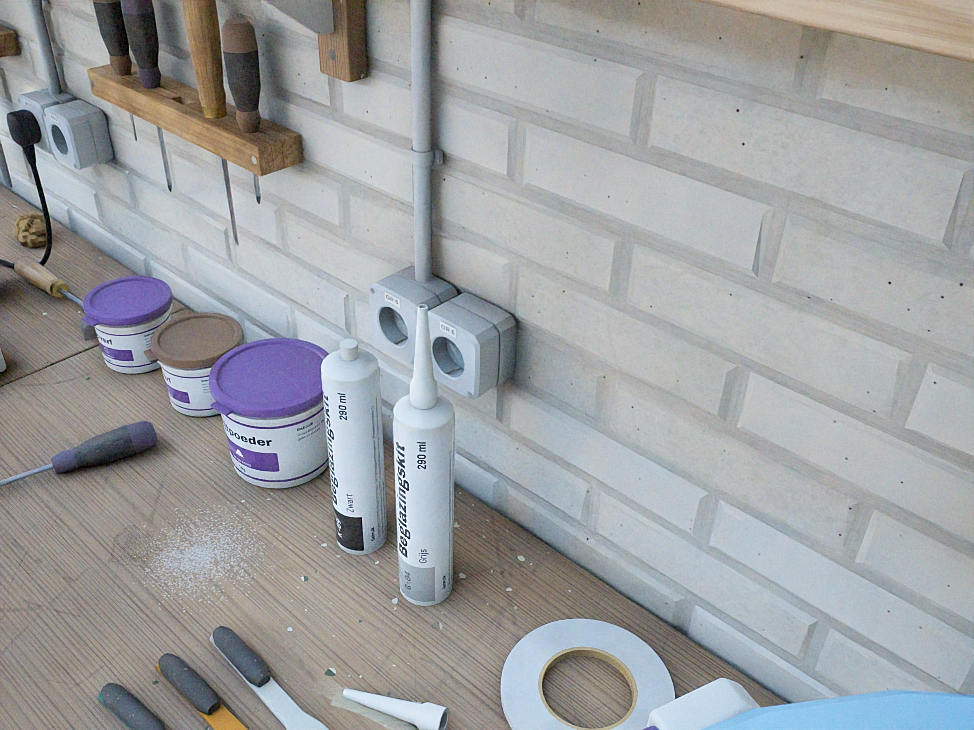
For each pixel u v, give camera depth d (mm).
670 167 640
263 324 1139
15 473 970
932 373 568
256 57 872
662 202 654
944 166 514
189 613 827
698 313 674
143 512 929
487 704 759
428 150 779
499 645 808
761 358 653
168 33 1005
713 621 799
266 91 931
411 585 829
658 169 647
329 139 888
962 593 619
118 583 853
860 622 687
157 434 1028
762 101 574
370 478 839
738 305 646
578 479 847
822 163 561
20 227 1356
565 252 736
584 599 853
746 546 734
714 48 578
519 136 724
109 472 976
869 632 685
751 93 577
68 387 1094
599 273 721
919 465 601
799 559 702
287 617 826
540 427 849
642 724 738
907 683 683
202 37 891
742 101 582
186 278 1233
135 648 795
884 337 584
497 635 817
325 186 925
